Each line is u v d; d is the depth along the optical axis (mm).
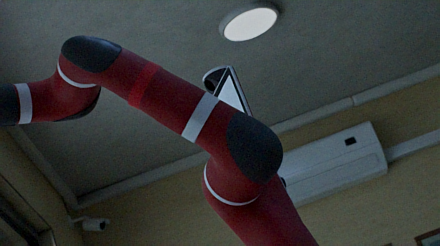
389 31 5581
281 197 2243
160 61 5012
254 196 2179
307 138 6150
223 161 2084
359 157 5855
